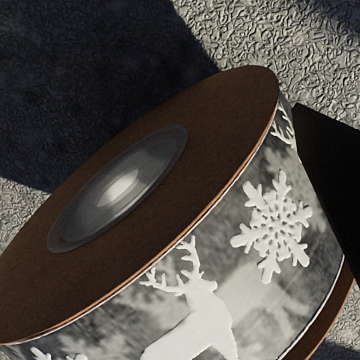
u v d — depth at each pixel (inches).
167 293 2.81
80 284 3.04
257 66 4.04
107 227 3.40
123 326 2.85
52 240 4.00
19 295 3.55
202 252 2.82
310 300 3.15
